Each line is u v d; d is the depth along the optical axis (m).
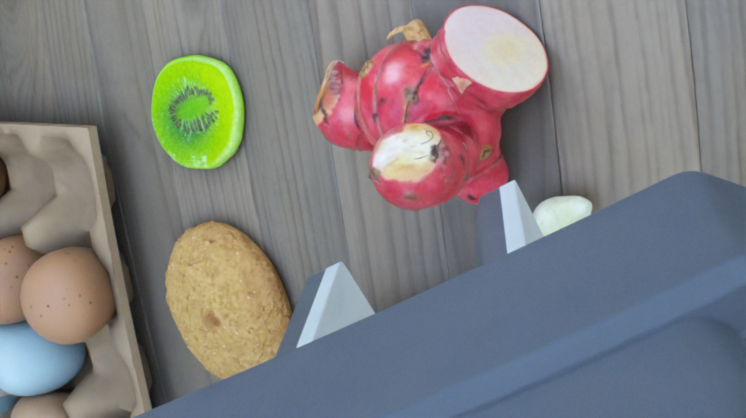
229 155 0.360
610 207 0.105
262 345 0.362
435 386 0.092
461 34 0.255
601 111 0.259
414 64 0.258
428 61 0.258
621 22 0.247
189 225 0.395
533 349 0.089
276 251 0.363
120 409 0.460
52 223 0.428
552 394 0.085
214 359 0.379
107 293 0.407
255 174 0.359
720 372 0.075
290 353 0.114
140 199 0.414
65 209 0.433
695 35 0.234
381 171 0.230
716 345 0.079
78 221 0.433
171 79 0.369
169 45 0.372
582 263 0.098
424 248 0.315
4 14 0.453
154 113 0.381
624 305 0.087
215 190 0.377
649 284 0.088
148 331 0.440
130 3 0.381
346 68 0.294
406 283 0.325
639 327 0.085
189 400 0.117
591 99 0.260
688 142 0.244
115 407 0.458
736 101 0.232
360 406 0.096
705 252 0.087
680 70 0.240
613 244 0.098
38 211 0.435
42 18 0.429
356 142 0.293
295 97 0.334
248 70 0.346
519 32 0.262
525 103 0.275
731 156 0.237
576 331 0.087
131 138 0.406
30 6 0.434
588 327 0.087
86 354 0.483
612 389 0.081
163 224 0.407
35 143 0.422
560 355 0.087
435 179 0.227
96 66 0.409
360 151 0.300
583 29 0.256
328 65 0.320
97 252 0.411
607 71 0.254
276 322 0.359
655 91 0.247
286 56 0.331
